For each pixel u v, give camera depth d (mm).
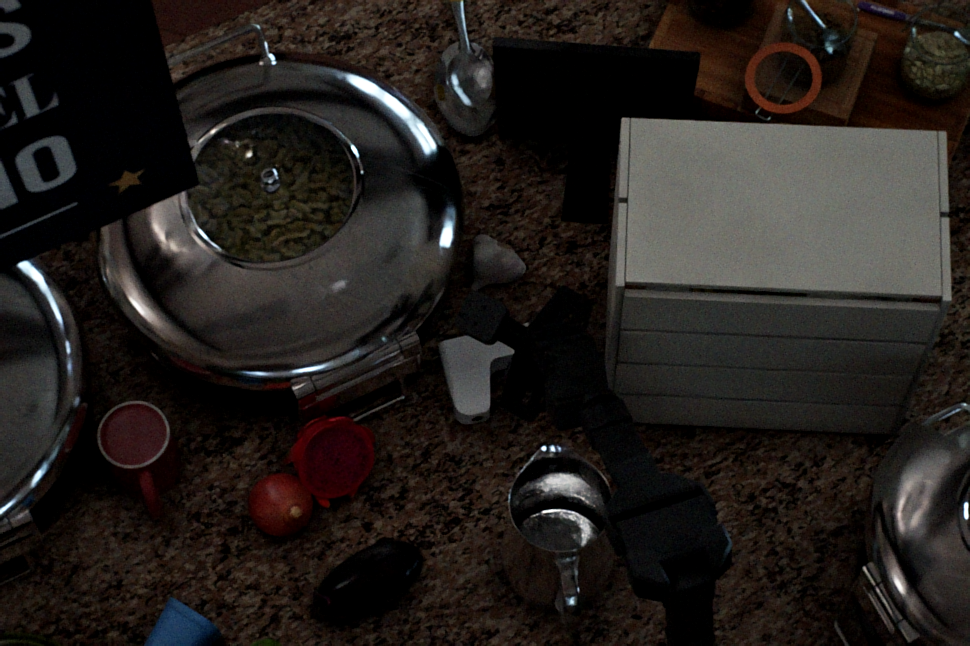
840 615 2507
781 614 2539
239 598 2551
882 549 2338
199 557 2571
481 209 2748
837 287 2299
